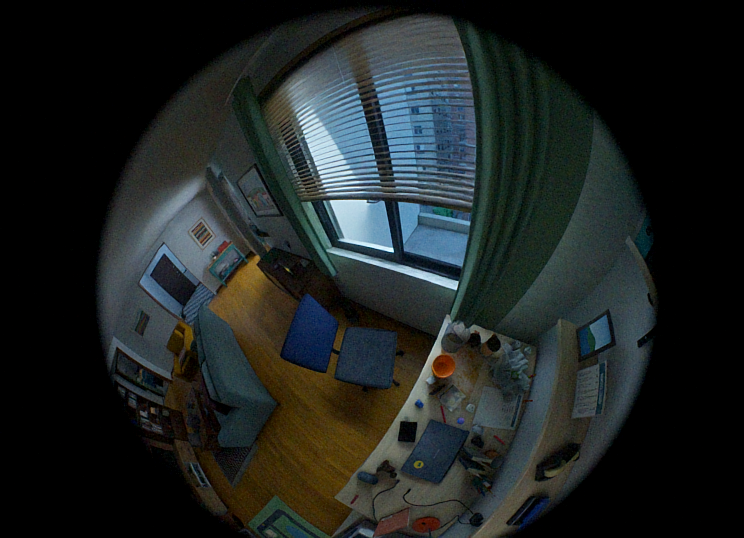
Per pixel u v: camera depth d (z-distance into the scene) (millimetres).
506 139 166
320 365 947
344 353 1188
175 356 1402
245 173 930
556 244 270
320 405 1371
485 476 313
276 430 1193
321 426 1225
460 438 506
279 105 351
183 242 1991
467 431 518
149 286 1793
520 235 303
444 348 808
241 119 356
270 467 857
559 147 105
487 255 426
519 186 224
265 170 600
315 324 948
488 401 595
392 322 1814
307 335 870
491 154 212
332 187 679
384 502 343
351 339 1248
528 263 373
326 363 1010
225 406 893
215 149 797
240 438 813
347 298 2046
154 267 2085
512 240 342
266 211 1325
